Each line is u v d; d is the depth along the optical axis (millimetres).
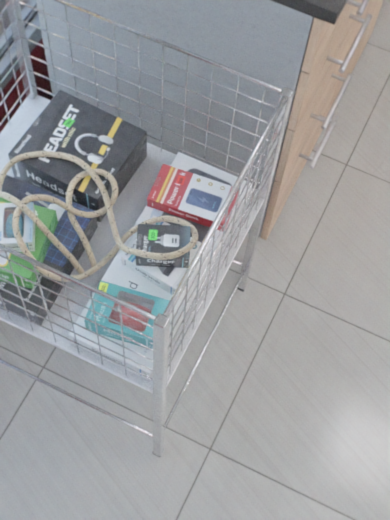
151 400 1976
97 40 1720
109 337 1511
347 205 2253
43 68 2099
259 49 1521
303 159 2106
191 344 2046
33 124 1658
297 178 2175
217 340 2054
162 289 1560
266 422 1965
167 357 1350
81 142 1644
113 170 1617
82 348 1541
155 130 1904
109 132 1658
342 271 2160
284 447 1940
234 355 2038
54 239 1517
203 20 1524
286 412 1979
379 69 2477
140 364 1436
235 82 1630
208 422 1958
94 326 1485
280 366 2031
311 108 1780
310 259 2172
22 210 1485
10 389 1972
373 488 1905
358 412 1987
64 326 1559
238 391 1998
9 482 1873
